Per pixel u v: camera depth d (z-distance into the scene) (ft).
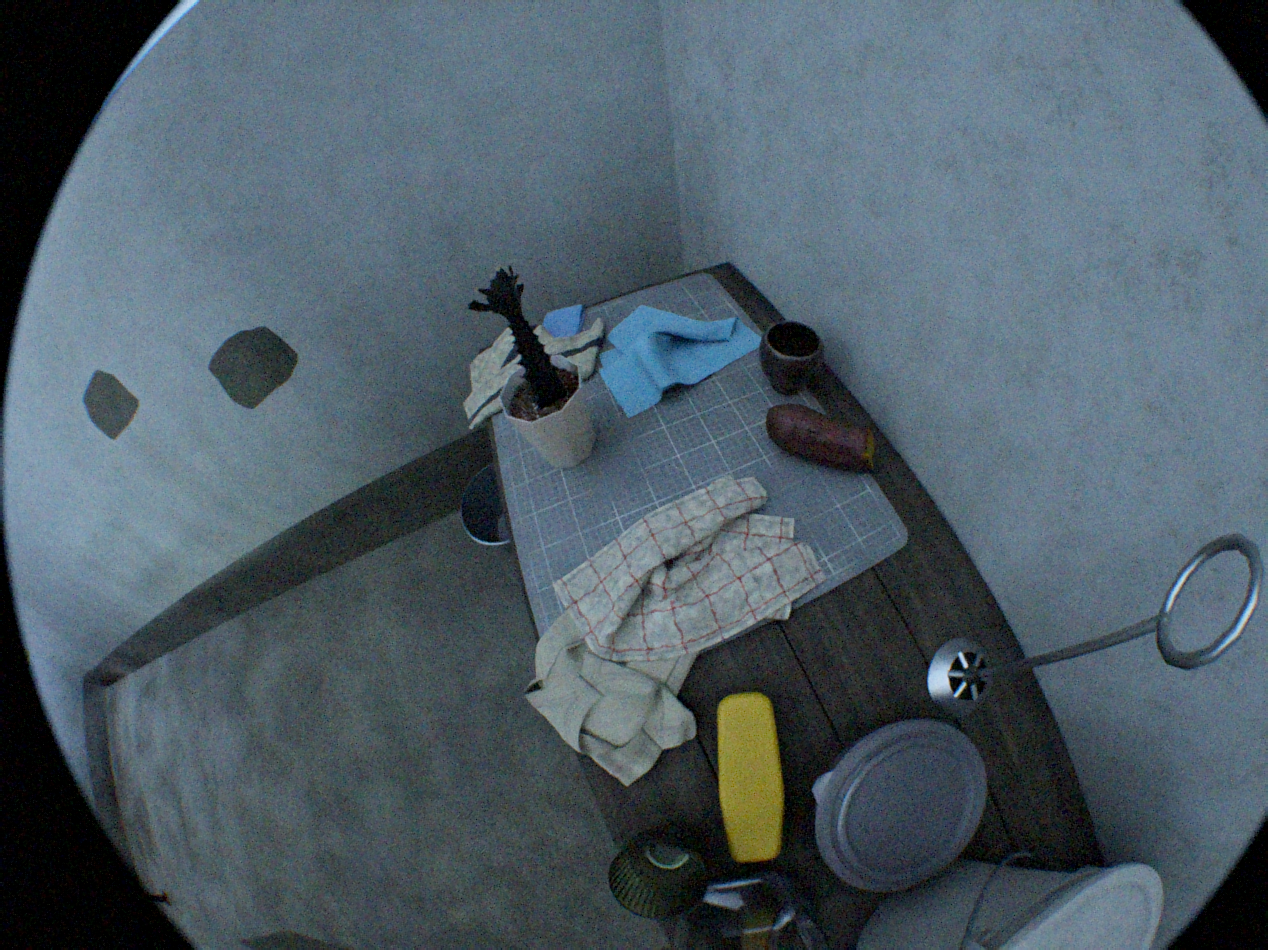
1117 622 0.731
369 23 0.874
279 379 2.271
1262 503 0.233
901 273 1.256
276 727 3.102
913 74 0.720
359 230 1.897
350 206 1.736
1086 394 0.736
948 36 0.529
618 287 3.287
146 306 1.015
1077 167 0.474
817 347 1.752
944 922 0.474
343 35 0.840
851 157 1.167
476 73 1.489
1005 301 0.895
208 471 2.282
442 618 4.008
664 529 1.464
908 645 1.278
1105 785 0.678
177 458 1.933
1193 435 0.429
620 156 2.354
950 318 1.135
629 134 2.236
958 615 1.304
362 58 1.037
